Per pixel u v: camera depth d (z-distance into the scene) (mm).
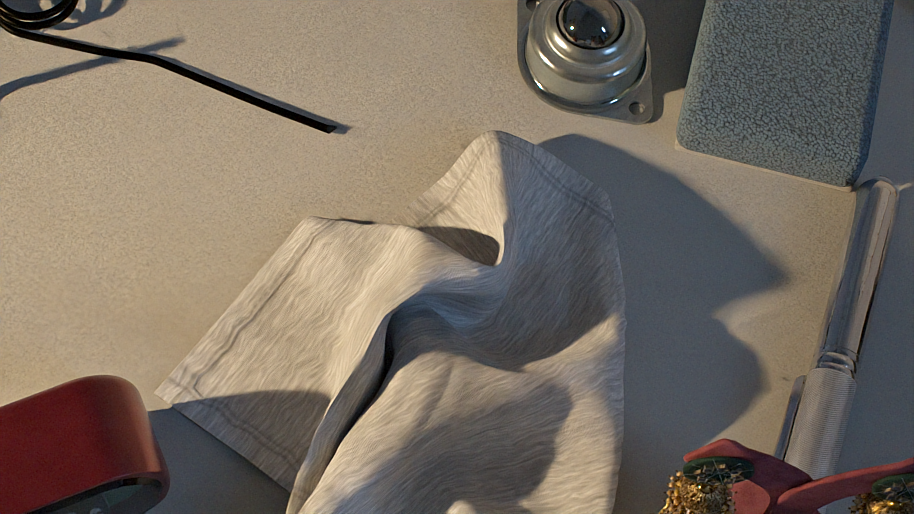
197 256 603
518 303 596
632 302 602
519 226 607
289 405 578
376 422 547
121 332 589
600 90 626
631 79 633
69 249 602
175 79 635
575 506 562
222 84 631
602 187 621
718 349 595
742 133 609
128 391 545
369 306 570
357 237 597
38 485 521
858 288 588
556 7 626
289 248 600
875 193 605
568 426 565
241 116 629
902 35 656
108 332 589
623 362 572
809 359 595
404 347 559
